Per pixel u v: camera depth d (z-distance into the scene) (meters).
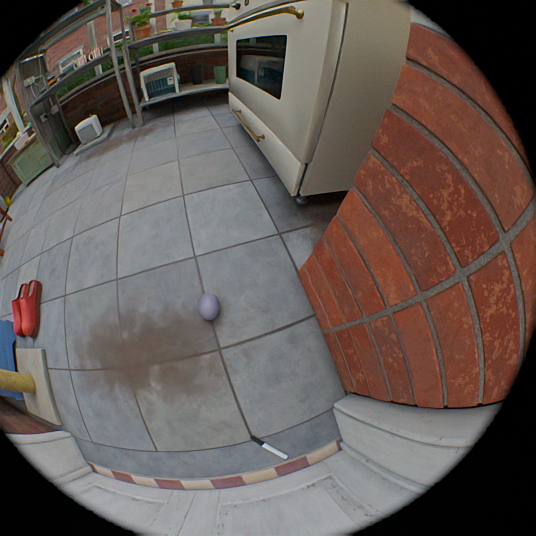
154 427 0.334
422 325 0.159
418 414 0.128
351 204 0.265
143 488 0.162
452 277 0.114
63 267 0.561
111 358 0.423
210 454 0.304
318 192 0.602
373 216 0.229
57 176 0.934
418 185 0.137
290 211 0.697
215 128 1.046
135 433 0.310
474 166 0.056
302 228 0.662
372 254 0.247
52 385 0.313
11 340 0.304
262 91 0.504
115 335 0.462
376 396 0.249
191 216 0.679
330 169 0.512
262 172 0.809
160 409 0.367
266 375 0.433
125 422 0.324
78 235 0.640
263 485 0.223
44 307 0.465
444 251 0.122
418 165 0.127
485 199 0.055
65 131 1.087
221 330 0.492
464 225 0.089
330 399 0.387
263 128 0.618
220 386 0.416
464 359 0.077
